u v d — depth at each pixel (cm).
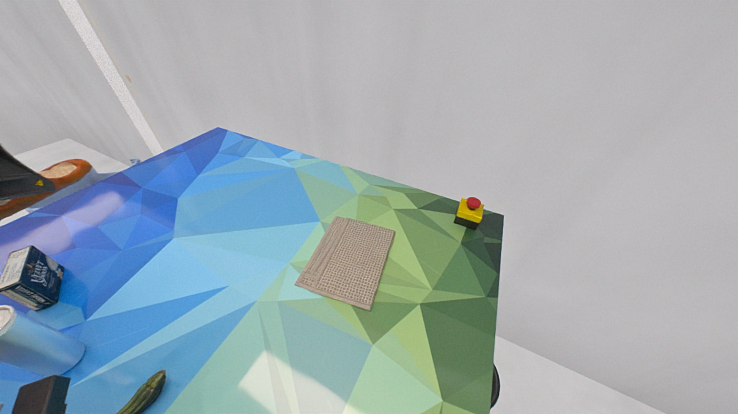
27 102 243.9
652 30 52.2
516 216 91.3
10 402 41.3
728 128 55.6
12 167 32.0
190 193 81.6
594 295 96.5
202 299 55.6
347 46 82.0
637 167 67.0
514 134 75.5
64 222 70.2
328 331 51.8
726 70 51.1
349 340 50.7
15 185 32.2
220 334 50.4
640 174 67.6
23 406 26.7
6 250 62.7
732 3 46.3
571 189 77.6
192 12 101.5
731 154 57.8
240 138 110.0
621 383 118.6
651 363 103.7
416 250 68.5
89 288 56.3
